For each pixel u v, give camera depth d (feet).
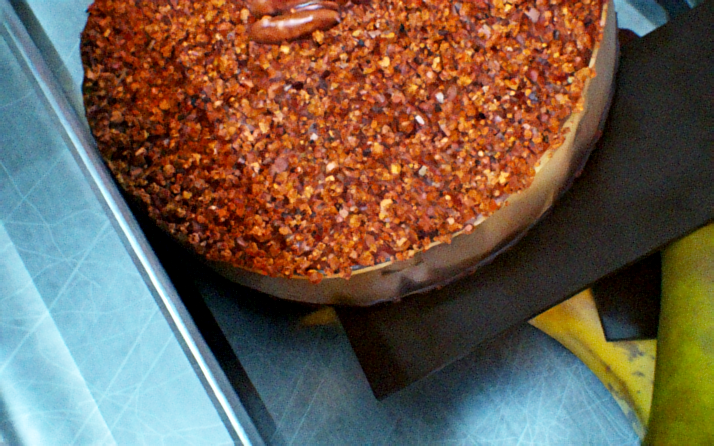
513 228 1.196
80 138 0.932
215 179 1.208
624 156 1.240
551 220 1.232
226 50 1.271
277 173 1.197
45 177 0.819
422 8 1.222
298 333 1.367
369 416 1.322
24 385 0.748
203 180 1.214
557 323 1.287
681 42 1.284
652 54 1.290
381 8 1.242
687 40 1.283
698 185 1.194
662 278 1.199
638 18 1.541
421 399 1.330
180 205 1.215
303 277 1.164
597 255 1.194
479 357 1.351
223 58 1.249
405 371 1.206
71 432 0.734
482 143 1.145
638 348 1.253
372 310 1.255
